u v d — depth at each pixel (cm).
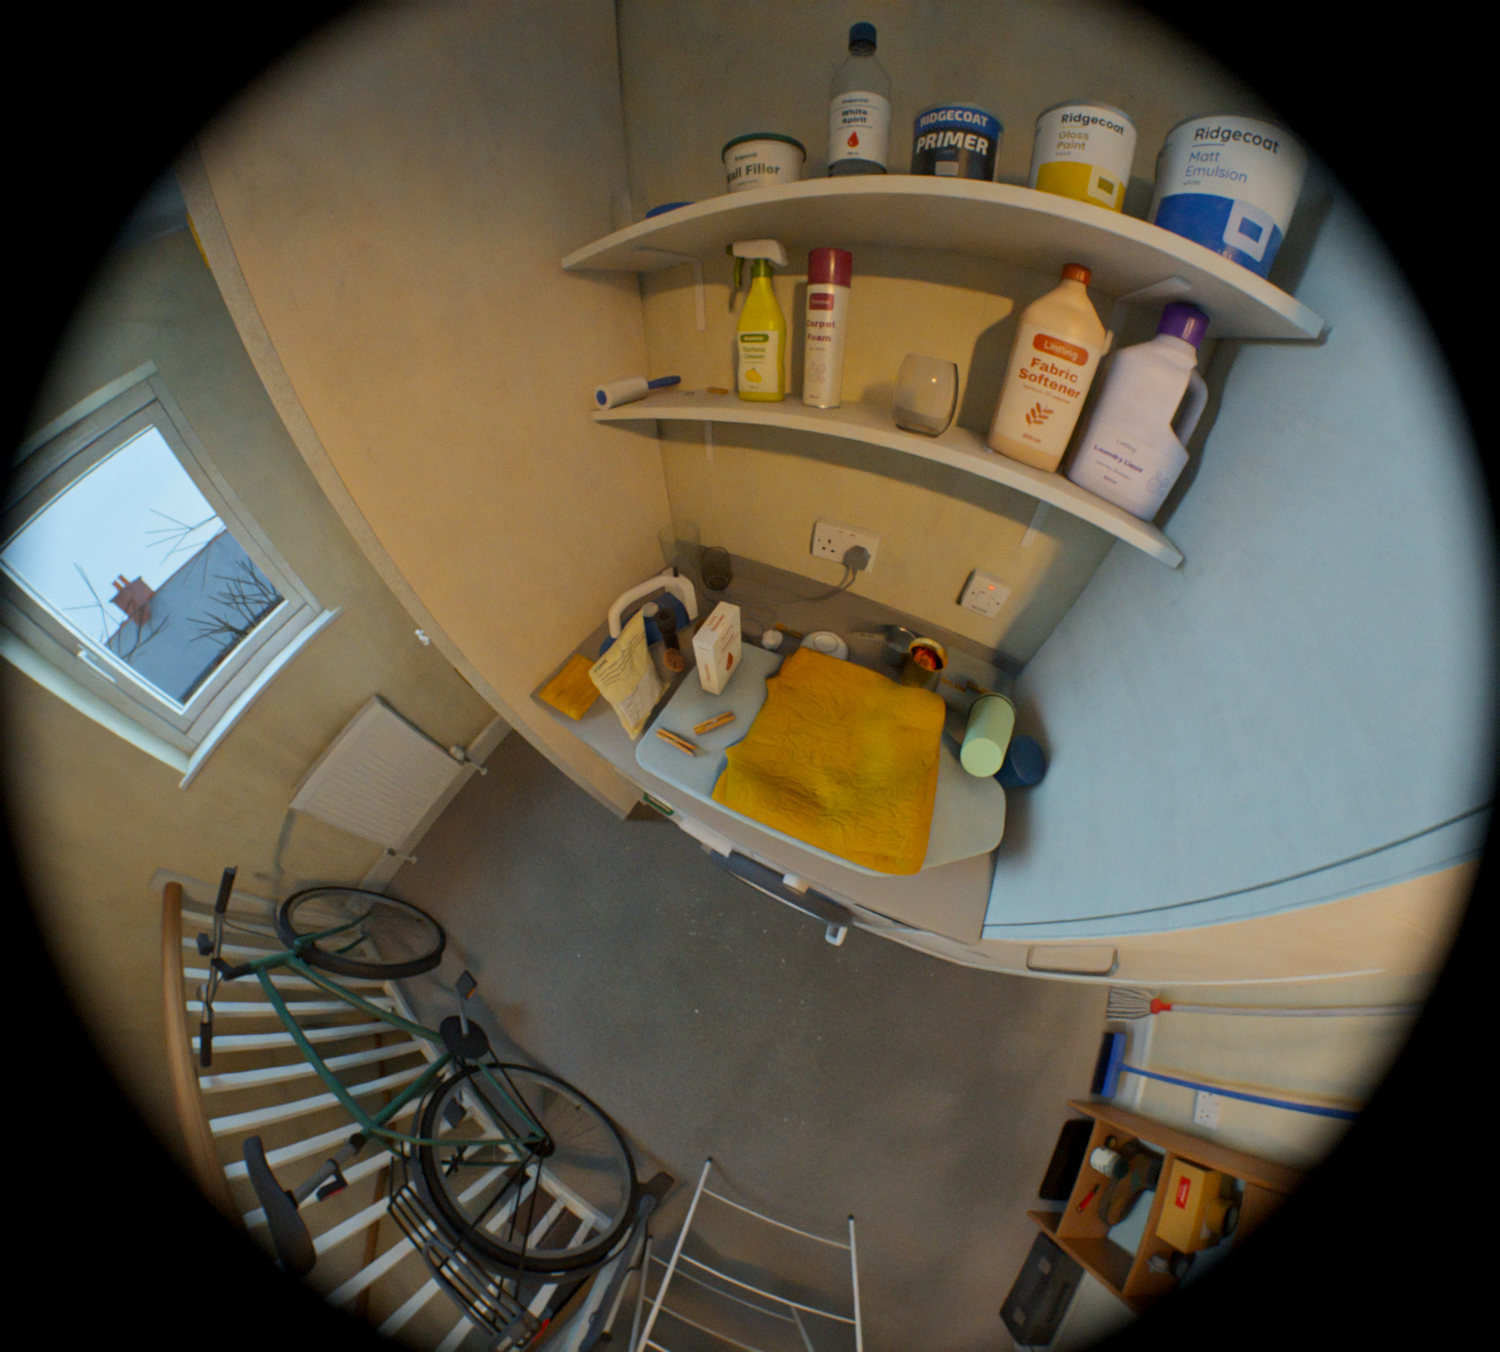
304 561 54.9
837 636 77.9
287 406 13.9
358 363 18.9
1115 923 18.0
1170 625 24.3
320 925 62.6
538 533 59.0
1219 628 16.7
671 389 65.2
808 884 56.2
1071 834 31.6
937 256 26.8
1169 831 16.9
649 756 52.2
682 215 23.0
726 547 93.8
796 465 66.4
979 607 62.9
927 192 13.6
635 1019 83.4
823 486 67.0
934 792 44.9
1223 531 16.3
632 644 56.5
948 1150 41.8
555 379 45.9
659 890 117.3
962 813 44.1
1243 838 9.2
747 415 42.8
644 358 59.5
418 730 112.2
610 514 74.1
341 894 70.3
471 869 113.9
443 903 101.1
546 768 150.2
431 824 124.0
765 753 51.1
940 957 88.4
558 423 51.4
